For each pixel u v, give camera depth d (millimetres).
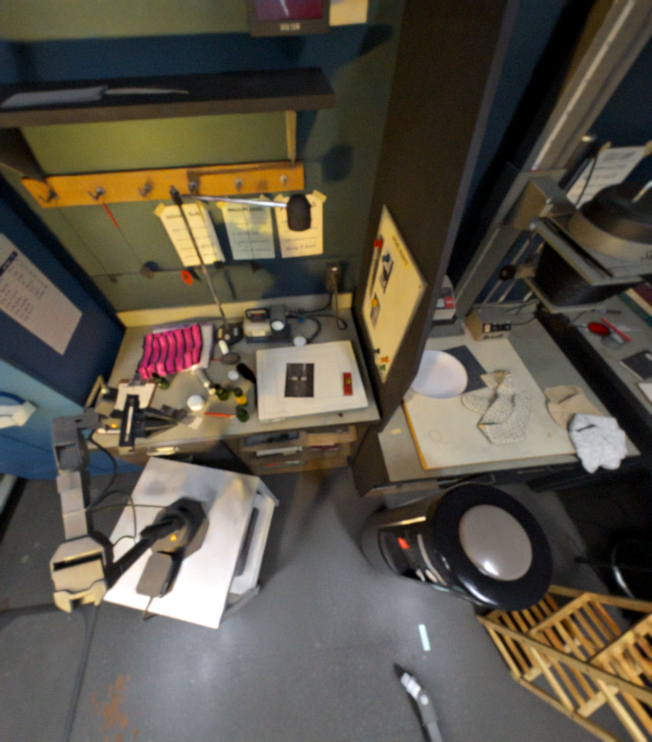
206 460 1207
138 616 1375
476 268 981
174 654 1298
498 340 1253
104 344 1100
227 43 569
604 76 580
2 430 1043
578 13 582
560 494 1640
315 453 1495
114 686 1244
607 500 1617
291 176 772
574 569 1443
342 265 1058
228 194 795
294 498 1657
